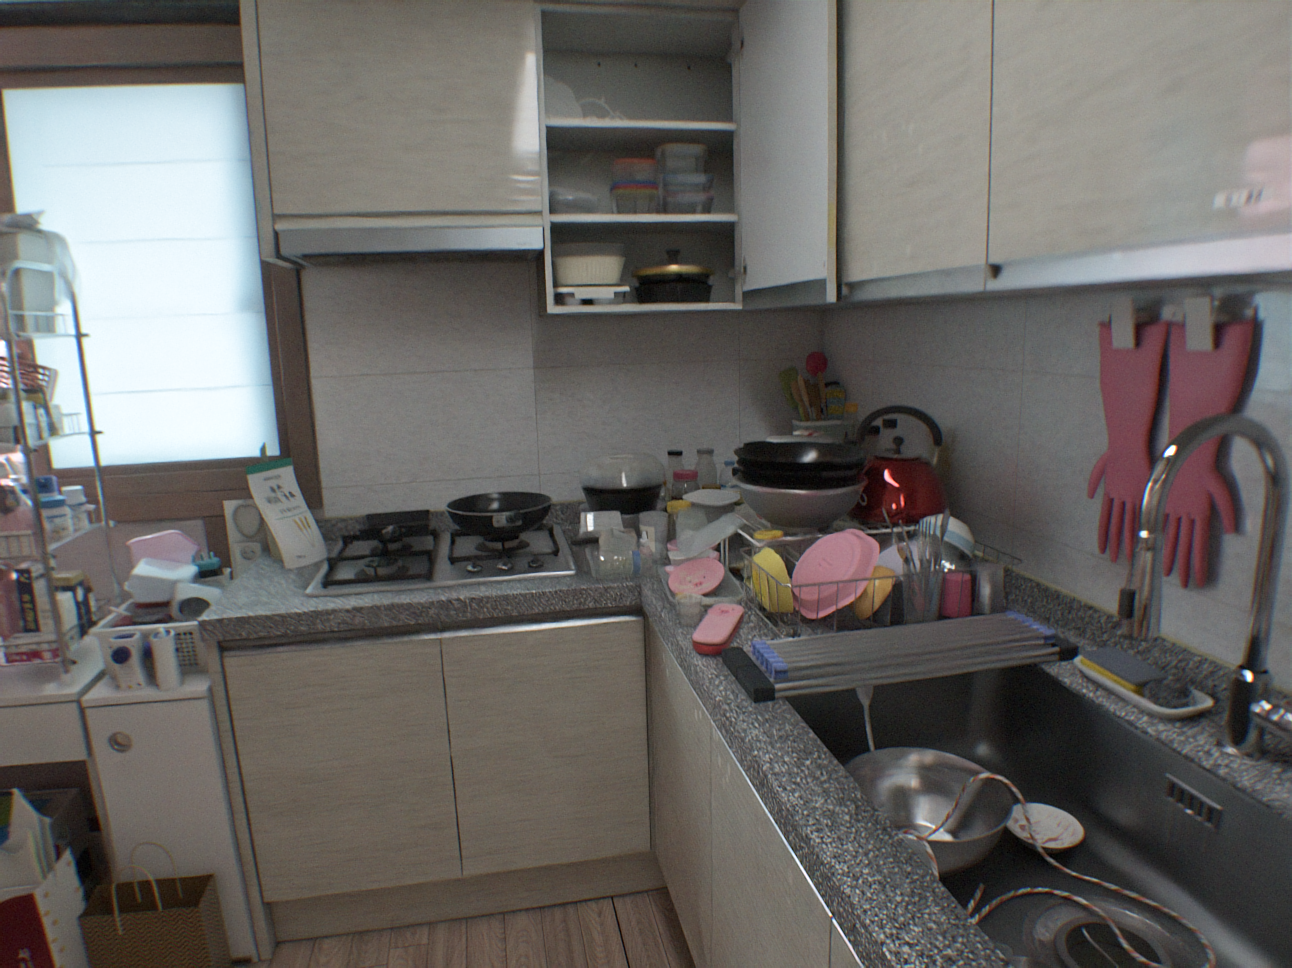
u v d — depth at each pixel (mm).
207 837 1654
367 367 2103
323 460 2125
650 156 2123
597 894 1952
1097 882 1026
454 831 1785
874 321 2017
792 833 892
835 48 1392
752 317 2284
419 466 2178
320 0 1645
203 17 1860
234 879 1684
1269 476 891
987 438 1587
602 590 1726
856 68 1377
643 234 2158
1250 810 884
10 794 1834
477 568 1802
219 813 1650
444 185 1767
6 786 2119
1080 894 1014
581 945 1799
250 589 1756
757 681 1175
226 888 1684
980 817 1133
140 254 1963
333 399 2101
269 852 1709
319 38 1659
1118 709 1089
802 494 1530
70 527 1707
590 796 1835
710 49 2045
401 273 2075
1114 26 808
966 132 1083
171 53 1858
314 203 1721
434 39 1705
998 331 1527
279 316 2024
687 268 1959
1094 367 1285
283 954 1774
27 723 1551
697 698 1379
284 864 1721
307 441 2096
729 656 1271
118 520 2036
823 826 861
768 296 1771
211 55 1877
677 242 2181
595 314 2160
